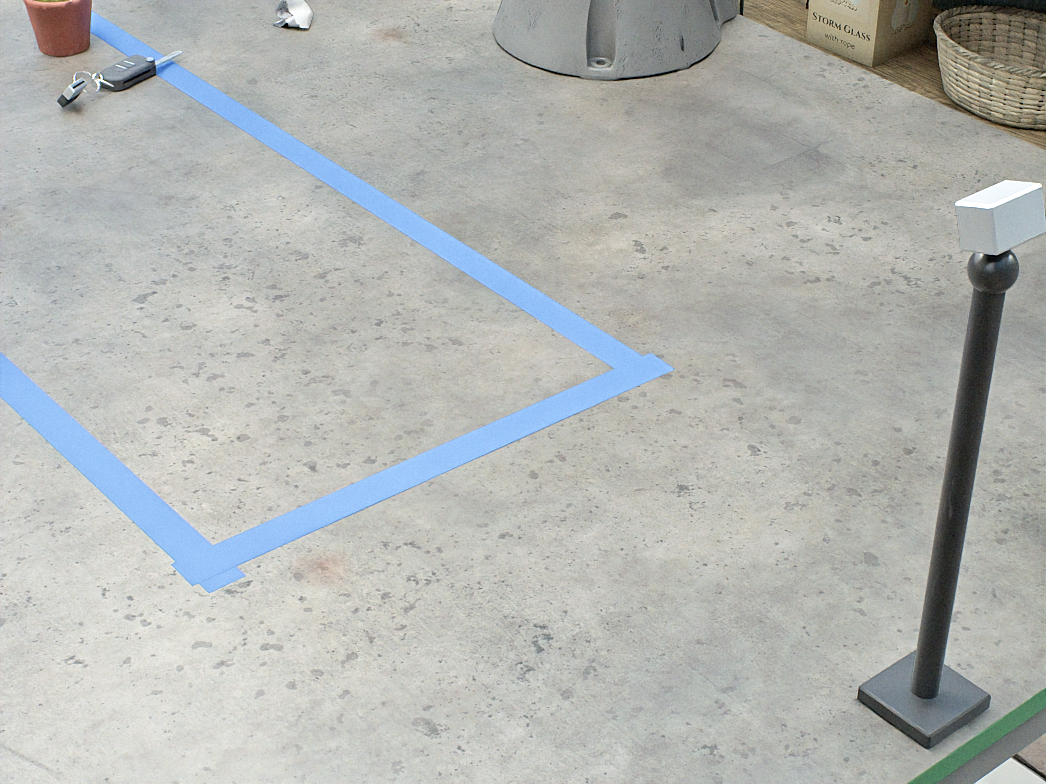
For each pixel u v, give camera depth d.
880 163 1.862
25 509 1.414
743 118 1.939
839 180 1.833
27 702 1.249
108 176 1.832
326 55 2.055
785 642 1.300
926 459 1.470
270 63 2.038
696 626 1.313
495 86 1.996
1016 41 3.726
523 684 1.266
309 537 1.389
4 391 1.538
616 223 1.764
